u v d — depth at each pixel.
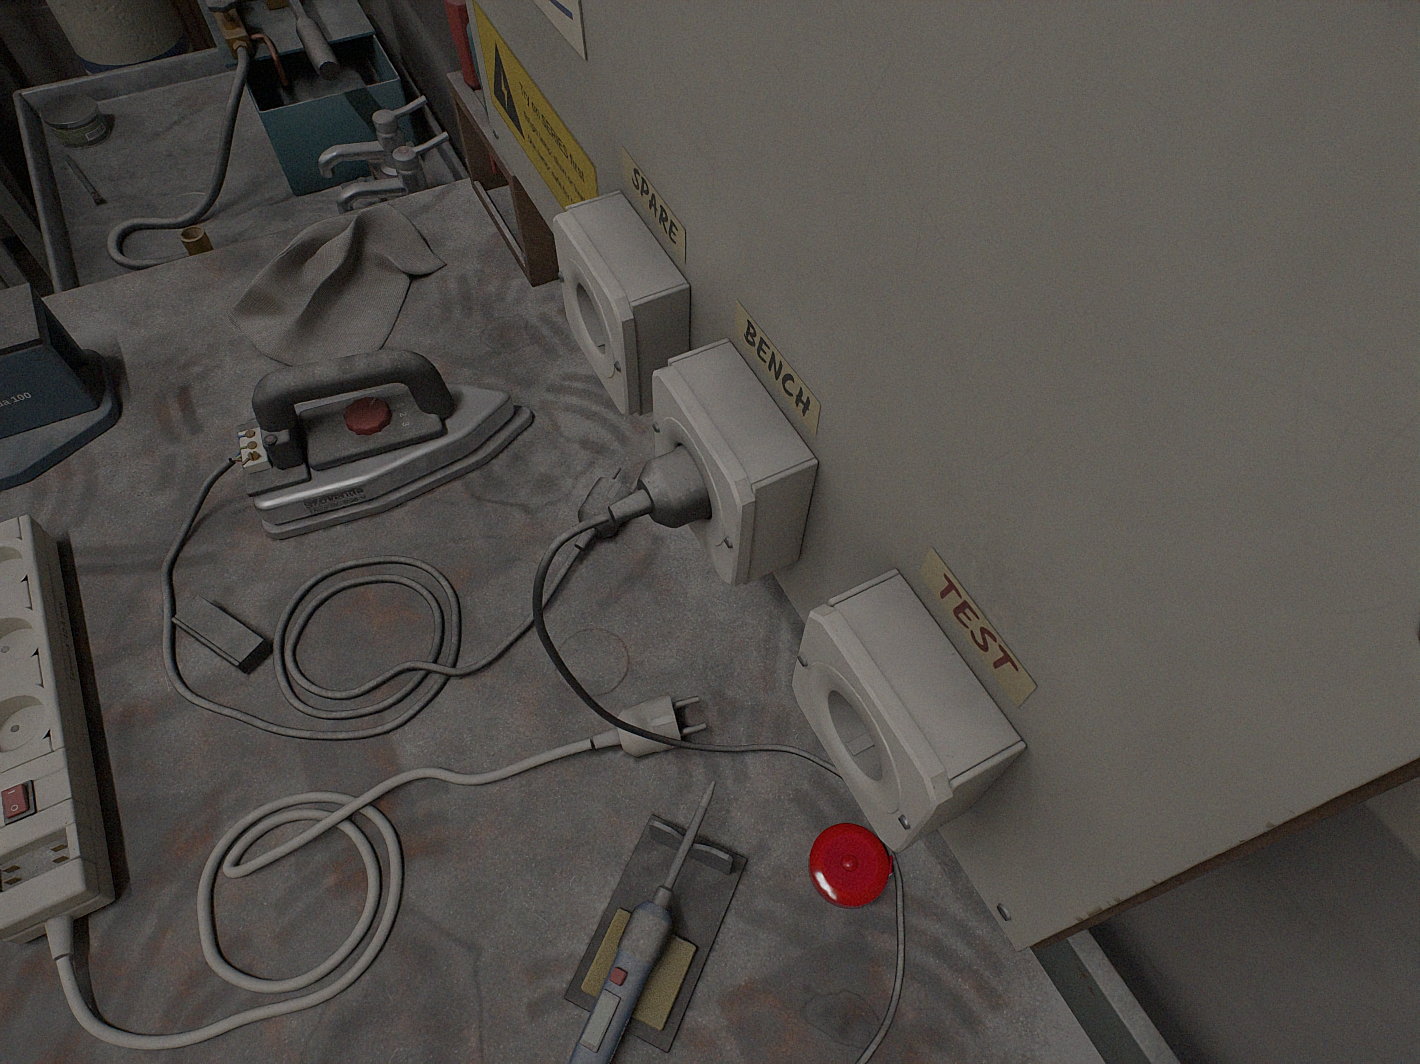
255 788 0.611
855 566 0.393
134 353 0.821
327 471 0.706
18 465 0.733
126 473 0.749
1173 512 0.214
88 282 1.198
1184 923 0.469
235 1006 0.541
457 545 0.719
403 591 0.696
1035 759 0.317
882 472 0.337
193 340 0.831
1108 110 0.187
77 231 1.251
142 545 0.712
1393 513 0.166
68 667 0.636
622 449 0.776
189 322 0.843
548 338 0.845
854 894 0.570
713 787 0.576
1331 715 0.196
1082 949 0.515
